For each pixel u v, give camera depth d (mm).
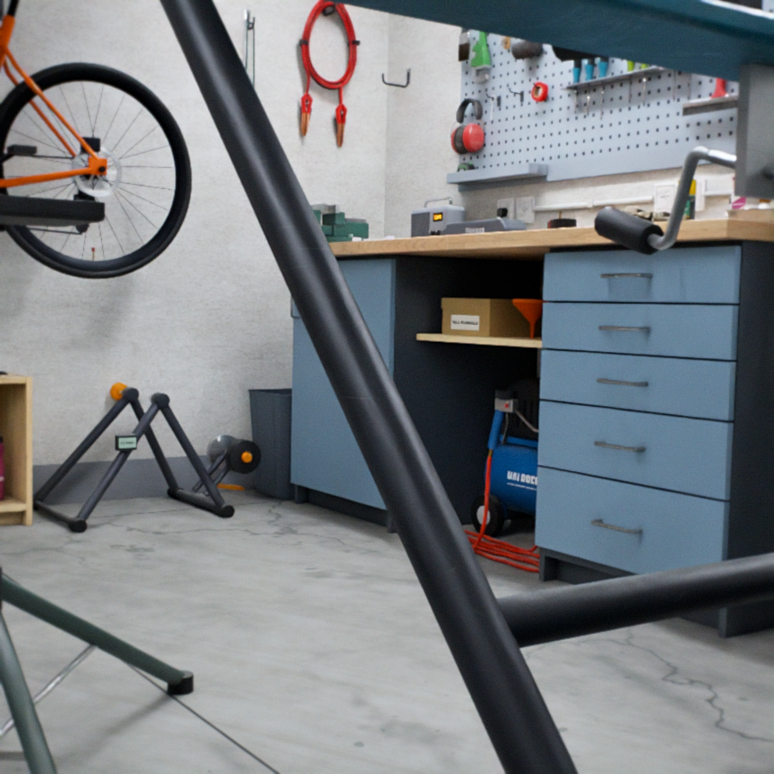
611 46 741
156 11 3946
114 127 3892
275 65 4219
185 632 2415
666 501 2562
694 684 2154
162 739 1824
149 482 4057
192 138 4055
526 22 684
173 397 4087
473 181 3947
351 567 3048
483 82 3916
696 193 3217
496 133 3925
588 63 3489
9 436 3627
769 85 793
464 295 3608
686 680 2177
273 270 4277
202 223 4101
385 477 452
